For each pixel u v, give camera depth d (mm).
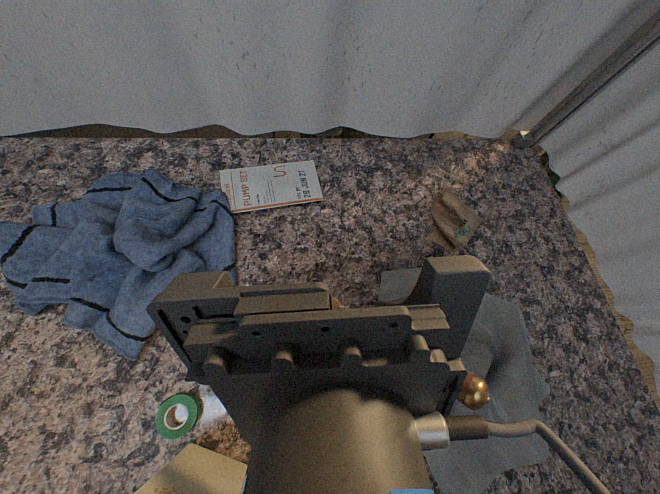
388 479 56
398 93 473
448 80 454
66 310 358
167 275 375
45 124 457
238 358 74
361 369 70
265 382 72
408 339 70
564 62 441
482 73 460
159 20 340
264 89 439
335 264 445
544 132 561
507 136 1389
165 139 491
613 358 448
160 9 331
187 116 480
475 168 565
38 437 317
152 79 401
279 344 70
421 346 66
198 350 71
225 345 70
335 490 53
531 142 590
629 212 458
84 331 363
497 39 404
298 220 466
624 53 420
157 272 396
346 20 360
